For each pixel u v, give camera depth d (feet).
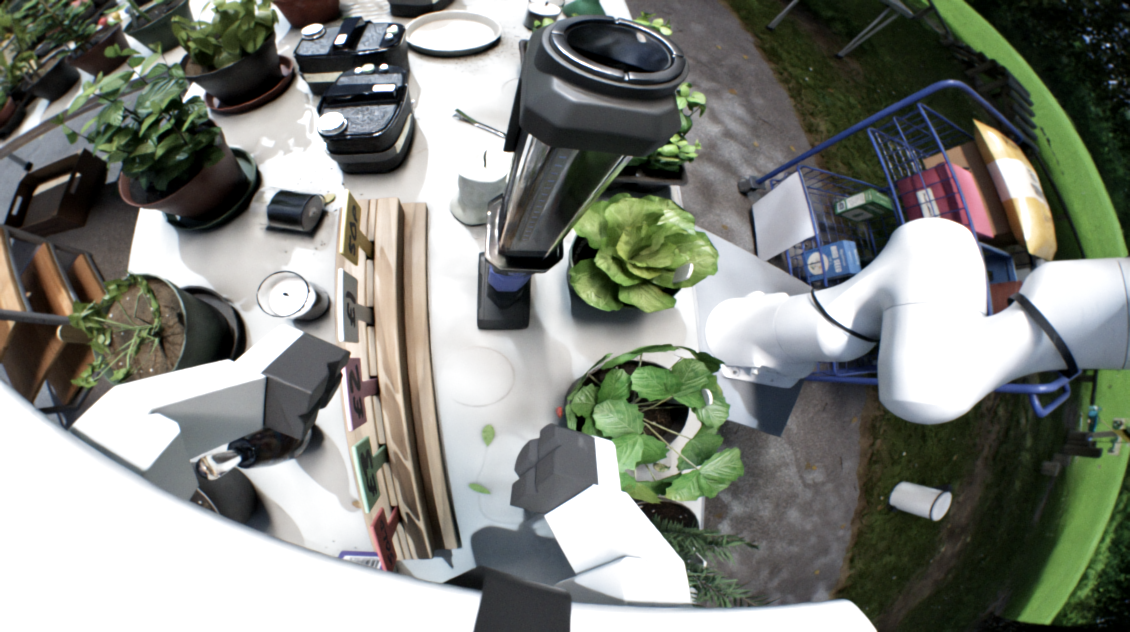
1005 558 6.982
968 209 1.759
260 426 0.199
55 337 1.864
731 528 4.126
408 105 1.087
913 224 0.953
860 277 1.151
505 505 1.333
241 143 1.122
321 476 1.198
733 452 0.899
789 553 4.346
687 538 0.847
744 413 2.042
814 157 4.590
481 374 1.328
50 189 2.066
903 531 4.980
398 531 1.079
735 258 2.052
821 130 4.688
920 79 6.119
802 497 4.366
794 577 4.390
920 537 5.152
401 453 1.090
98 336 0.652
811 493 4.401
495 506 1.326
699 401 0.989
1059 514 9.315
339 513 1.204
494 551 1.318
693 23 4.315
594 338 1.414
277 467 1.162
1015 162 1.570
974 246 0.830
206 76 0.783
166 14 0.635
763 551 4.243
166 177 0.715
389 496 1.081
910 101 1.804
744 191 4.123
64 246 2.079
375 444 1.074
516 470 0.280
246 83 0.958
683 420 1.181
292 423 0.201
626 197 1.096
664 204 1.075
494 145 1.348
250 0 0.539
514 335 1.355
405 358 1.203
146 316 0.804
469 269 1.326
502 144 1.355
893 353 0.972
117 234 2.669
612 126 0.269
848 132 2.512
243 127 1.119
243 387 0.164
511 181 0.509
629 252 1.038
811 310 1.359
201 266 1.106
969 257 0.815
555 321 1.385
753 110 4.392
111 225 2.634
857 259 3.192
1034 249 1.680
